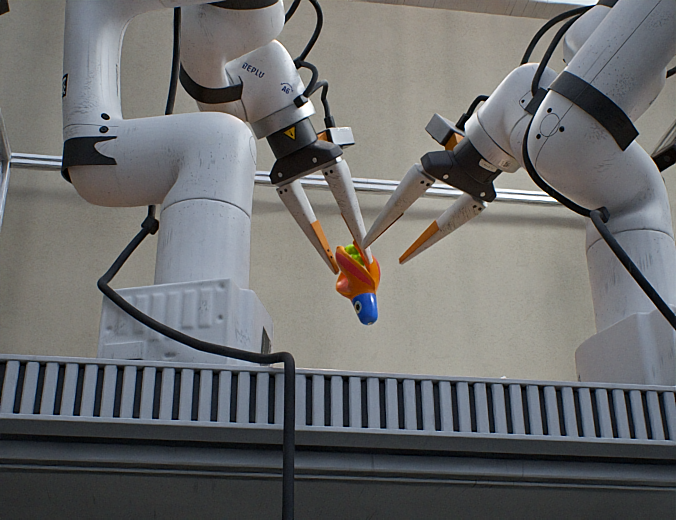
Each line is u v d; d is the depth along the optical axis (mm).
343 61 2000
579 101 862
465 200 1162
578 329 1785
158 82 1923
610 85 854
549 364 1746
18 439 674
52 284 1704
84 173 900
